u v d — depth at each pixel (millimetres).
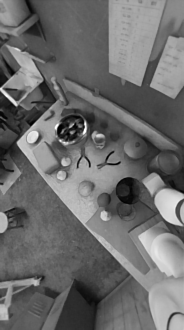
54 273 1208
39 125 650
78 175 525
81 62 405
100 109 578
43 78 809
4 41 614
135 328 593
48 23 342
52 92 958
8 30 354
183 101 255
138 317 639
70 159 552
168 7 146
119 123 541
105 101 486
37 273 1246
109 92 443
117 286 1046
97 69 381
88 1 213
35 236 1362
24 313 845
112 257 1129
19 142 655
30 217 1436
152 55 224
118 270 1084
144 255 378
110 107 496
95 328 798
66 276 1174
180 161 335
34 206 1459
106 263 1126
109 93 448
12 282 1156
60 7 266
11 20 322
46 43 445
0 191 1644
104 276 1097
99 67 366
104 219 424
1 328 1161
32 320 802
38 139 626
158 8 153
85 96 575
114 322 730
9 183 1634
